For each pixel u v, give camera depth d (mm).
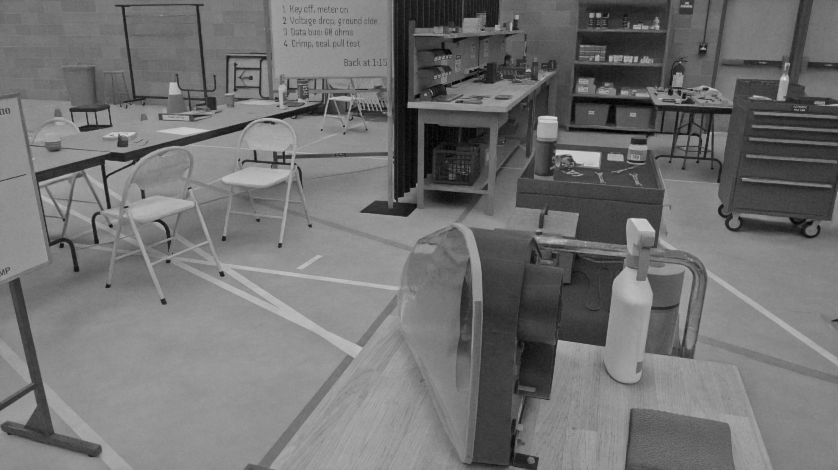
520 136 7089
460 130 7183
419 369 1062
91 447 2092
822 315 3187
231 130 4373
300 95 5467
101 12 10888
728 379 1036
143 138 3816
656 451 841
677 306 1188
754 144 4242
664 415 902
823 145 4115
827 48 7969
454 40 5626
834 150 4105
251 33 10159
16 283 1957
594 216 1975
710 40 8217
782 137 4176
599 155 2453
